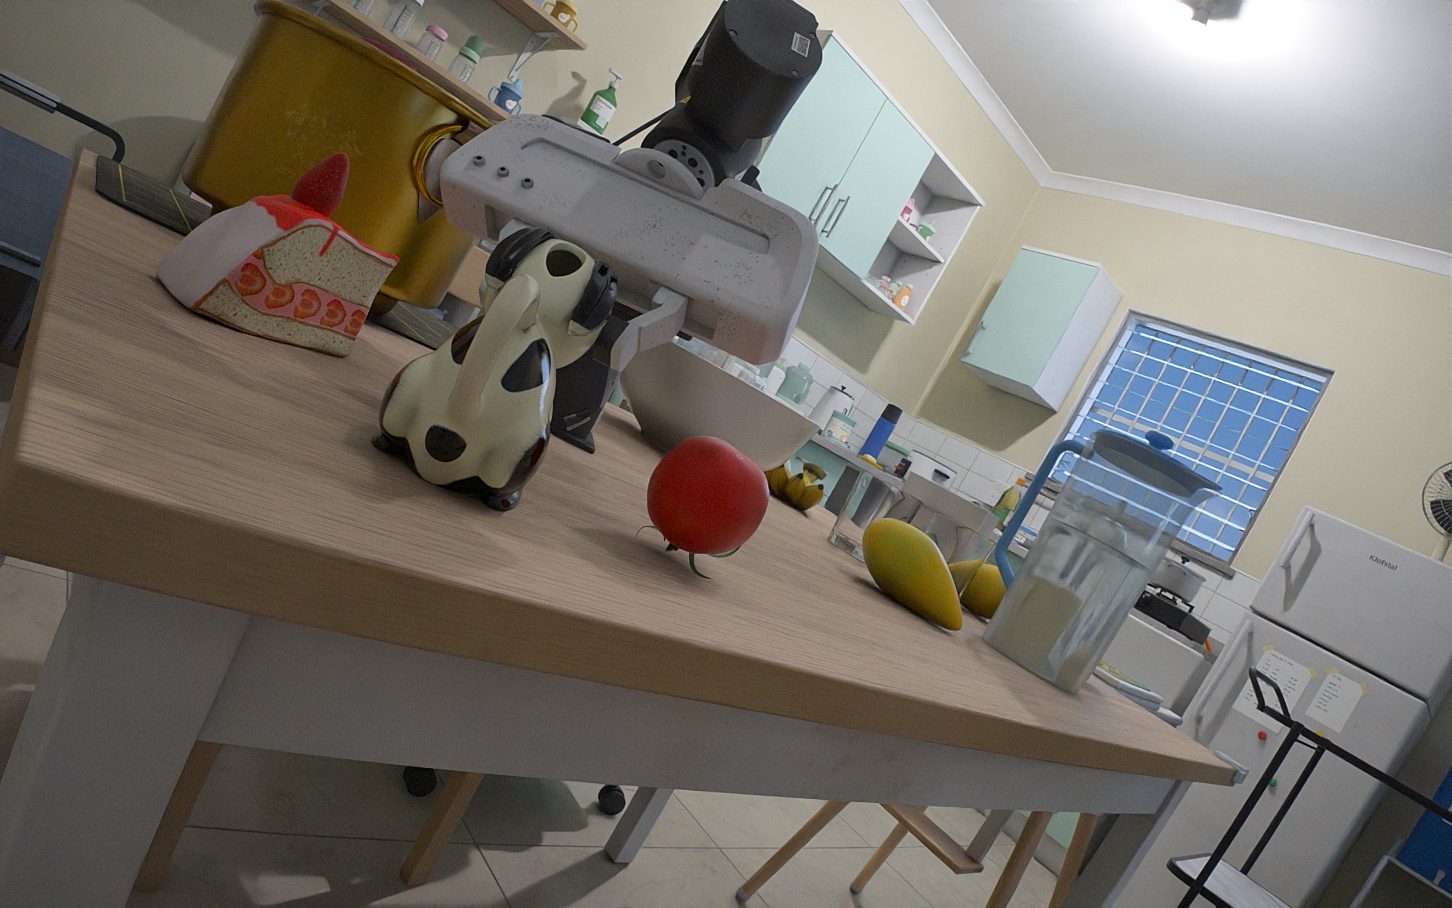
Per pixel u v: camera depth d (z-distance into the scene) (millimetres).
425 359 332
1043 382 3614
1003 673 691
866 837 2215
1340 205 2988
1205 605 3113
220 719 264
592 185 437
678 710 392
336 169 422
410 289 663
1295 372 3220
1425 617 2165
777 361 3637
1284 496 3043
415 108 599
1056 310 3609
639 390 935
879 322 3914
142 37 1975
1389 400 2888
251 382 328
